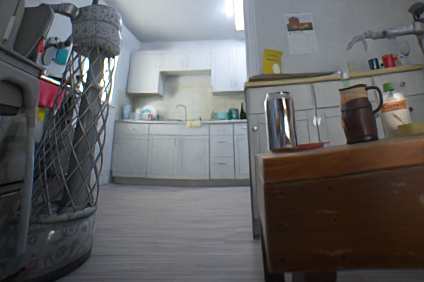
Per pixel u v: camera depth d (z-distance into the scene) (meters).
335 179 0.276
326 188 0.272
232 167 3.150
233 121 3.468
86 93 1.293
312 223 0.253
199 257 0.989
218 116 3.852
